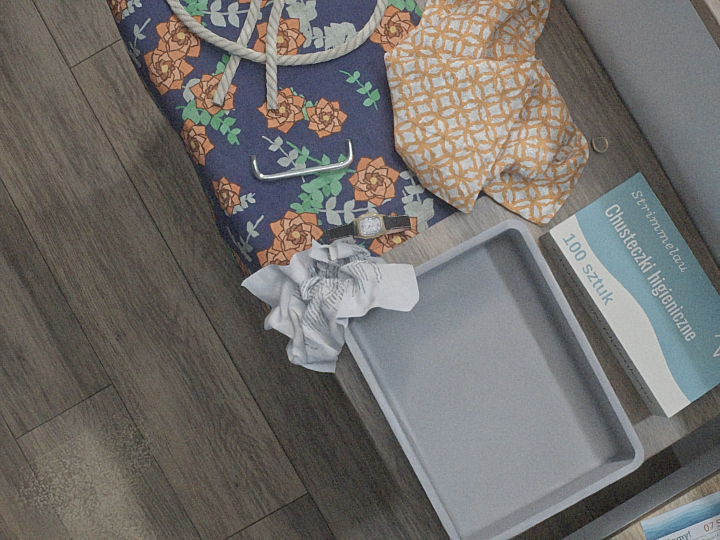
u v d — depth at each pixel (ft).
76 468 6.860
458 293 4.271
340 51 4.282
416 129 4.174
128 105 6.960
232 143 4.293
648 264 4.055
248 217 4.281
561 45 4.323
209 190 4.405
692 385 4.035
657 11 3.551
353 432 6.870
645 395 4.169
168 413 6.875
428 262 4.039
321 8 4.326
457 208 4.206
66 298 6.907
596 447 4.244
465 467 4.241
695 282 4.052
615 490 6.853
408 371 4.258
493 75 4.144
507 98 4.165
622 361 4.200
